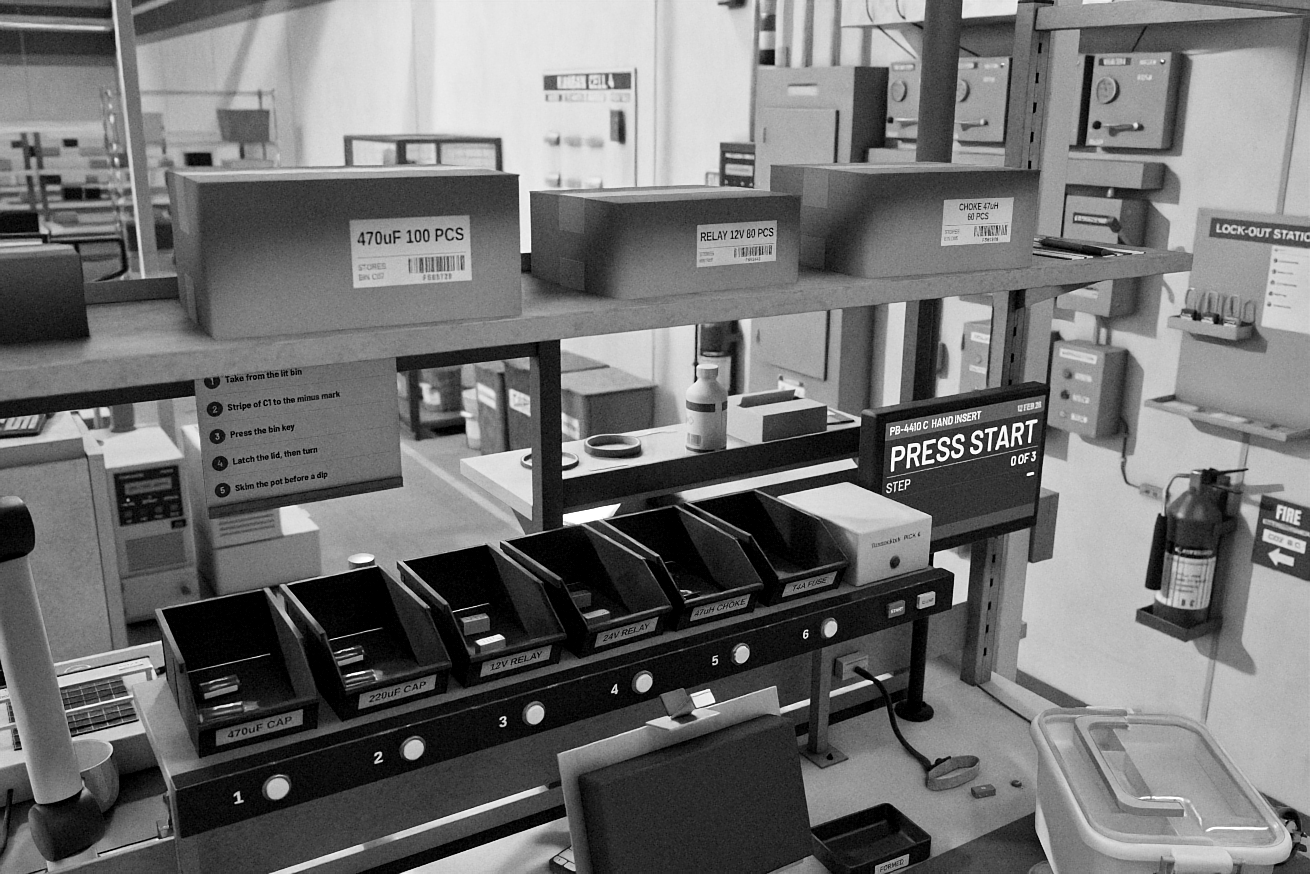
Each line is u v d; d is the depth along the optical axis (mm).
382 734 1063
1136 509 3205
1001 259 1320
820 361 4018
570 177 5666
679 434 1824
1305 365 2741
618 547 1317
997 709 1802
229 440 1140
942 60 1714
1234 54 2786
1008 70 3305
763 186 4151
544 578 1249
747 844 1130
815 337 4023
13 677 1267
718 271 1147
